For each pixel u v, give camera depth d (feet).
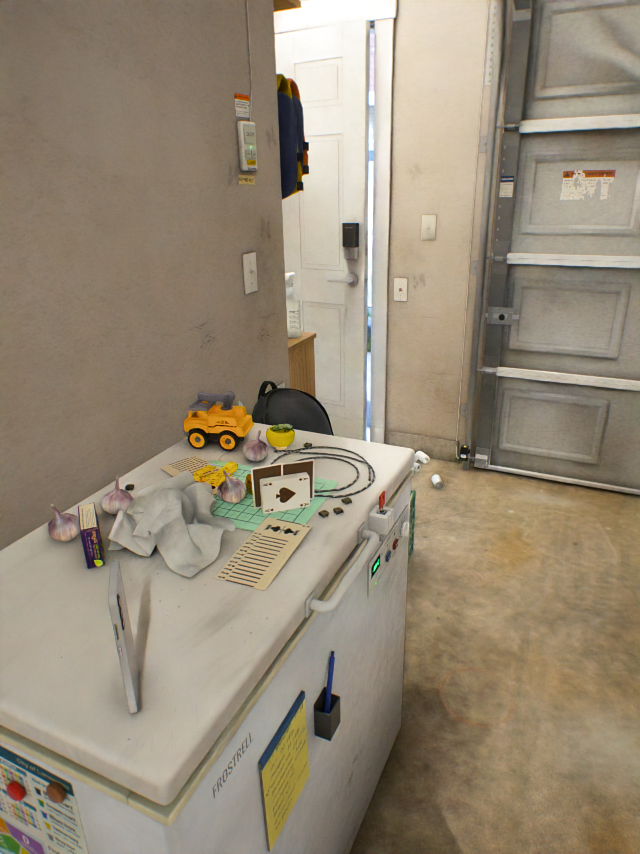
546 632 6.651
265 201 5.905
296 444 4.545
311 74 9.164
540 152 8.366
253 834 2.794
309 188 9.831
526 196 8.620
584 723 5.548
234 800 2.558
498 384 9.804
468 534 8.486
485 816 4.769
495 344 9.436
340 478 4.018
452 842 4.590
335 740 3.732
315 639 3.157
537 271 8.940
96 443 4.325
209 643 2.621
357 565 3.212
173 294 4.854
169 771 2.067
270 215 6.027
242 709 2.520
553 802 4.862
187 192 4.827
